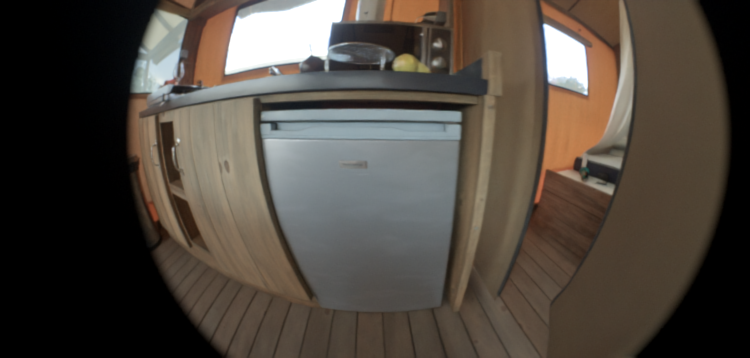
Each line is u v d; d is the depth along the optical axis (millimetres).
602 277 188
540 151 457
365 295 455
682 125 70
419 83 379
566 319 217
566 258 726
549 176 1100
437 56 647
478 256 767
